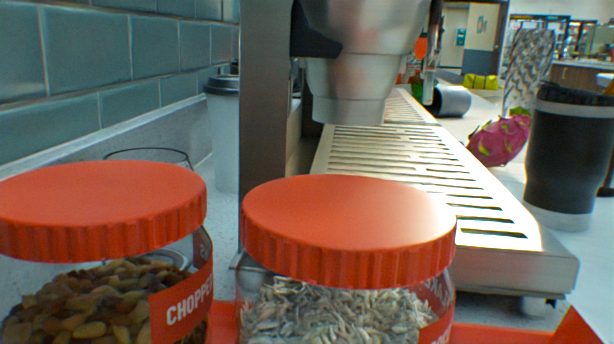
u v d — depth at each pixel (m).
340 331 0.202
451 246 0.182
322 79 0.395
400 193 0.221
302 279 0.168
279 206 0.198
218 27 0.875
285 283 0.254
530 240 0.369
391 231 0.177
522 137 0.751
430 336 0.179
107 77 0.487
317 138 0.848
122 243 0.180
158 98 0.620
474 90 11.140
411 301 0.233
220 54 0.900
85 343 0.198
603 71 5.705
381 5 0.352
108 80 0.490
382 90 0.399
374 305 0.222
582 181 0.513
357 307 0.224
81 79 0.441
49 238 0.173
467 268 0.354
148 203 0.194
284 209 0.194
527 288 0.353
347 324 0.209
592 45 15.320
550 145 0.519
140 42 0.558
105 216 0.179
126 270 0.255
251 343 0.200
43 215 0.178
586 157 0.505
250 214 0.187
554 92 0.509
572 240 0.513
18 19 0.354
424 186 0.494
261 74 0.349
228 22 0.943
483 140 0.763
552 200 0.532
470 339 0.313
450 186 0.596
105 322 0.203
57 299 0.218
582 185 0.516
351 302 0.226
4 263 0.328
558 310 0.378
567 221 0.531
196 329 0.225
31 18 0.368
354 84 0.386
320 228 0.177
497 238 0.370
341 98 0.396
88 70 0.452
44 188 0.207
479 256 0.350
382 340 0.204
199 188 0.216
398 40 0.373
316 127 0.851
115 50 0.500
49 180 0.218
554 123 0.513
